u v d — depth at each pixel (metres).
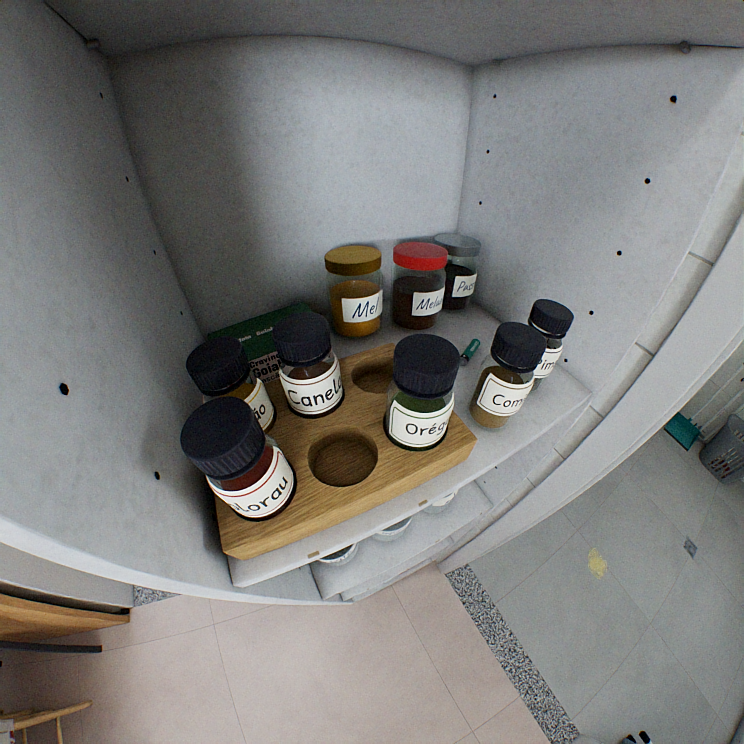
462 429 0.182
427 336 0.152
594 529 1.060
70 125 0.069
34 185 0.053
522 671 0.687
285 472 0.140
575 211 0.194
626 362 0.222
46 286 0.062
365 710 0.638
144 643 0.720
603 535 1.029
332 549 0.157
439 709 0.627
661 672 0.527
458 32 0.131
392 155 0.249
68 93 0.062
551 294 0.255
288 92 0.171
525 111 0.185
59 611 0.489
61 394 0.064
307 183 0.237
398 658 0.776
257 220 0.240
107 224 0.110
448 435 0.179
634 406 0.217
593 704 0.531
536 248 0.250
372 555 0.428
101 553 0.058
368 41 0.157
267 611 0.897
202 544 0.126
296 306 0.301
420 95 0.210
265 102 0.170
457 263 0.376
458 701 0.642
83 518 0.057
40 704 0.387
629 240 0.161
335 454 0.195
